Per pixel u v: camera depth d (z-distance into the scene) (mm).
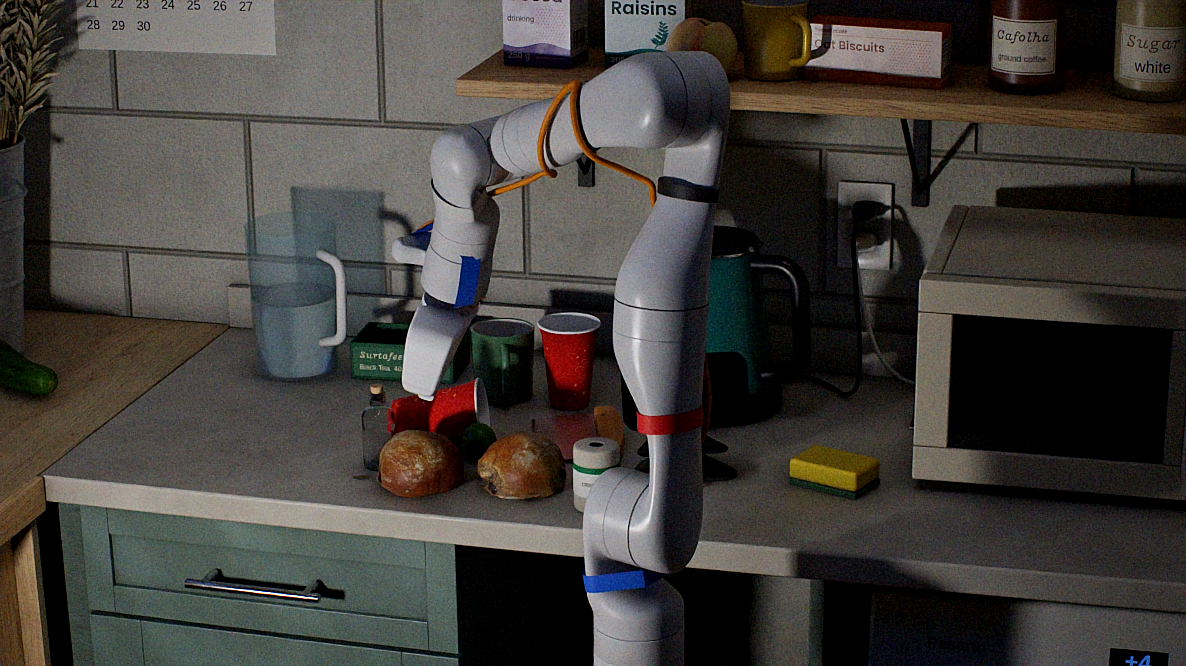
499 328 3040
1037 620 2565
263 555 2765
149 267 3346
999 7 2745
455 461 2723
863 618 2927
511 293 3205
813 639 2607
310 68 3185
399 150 3186
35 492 2763
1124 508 2639
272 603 2777
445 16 3110
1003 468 2665
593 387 3059
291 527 2713
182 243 3320
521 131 2372
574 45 2923
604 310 3176
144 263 3346
